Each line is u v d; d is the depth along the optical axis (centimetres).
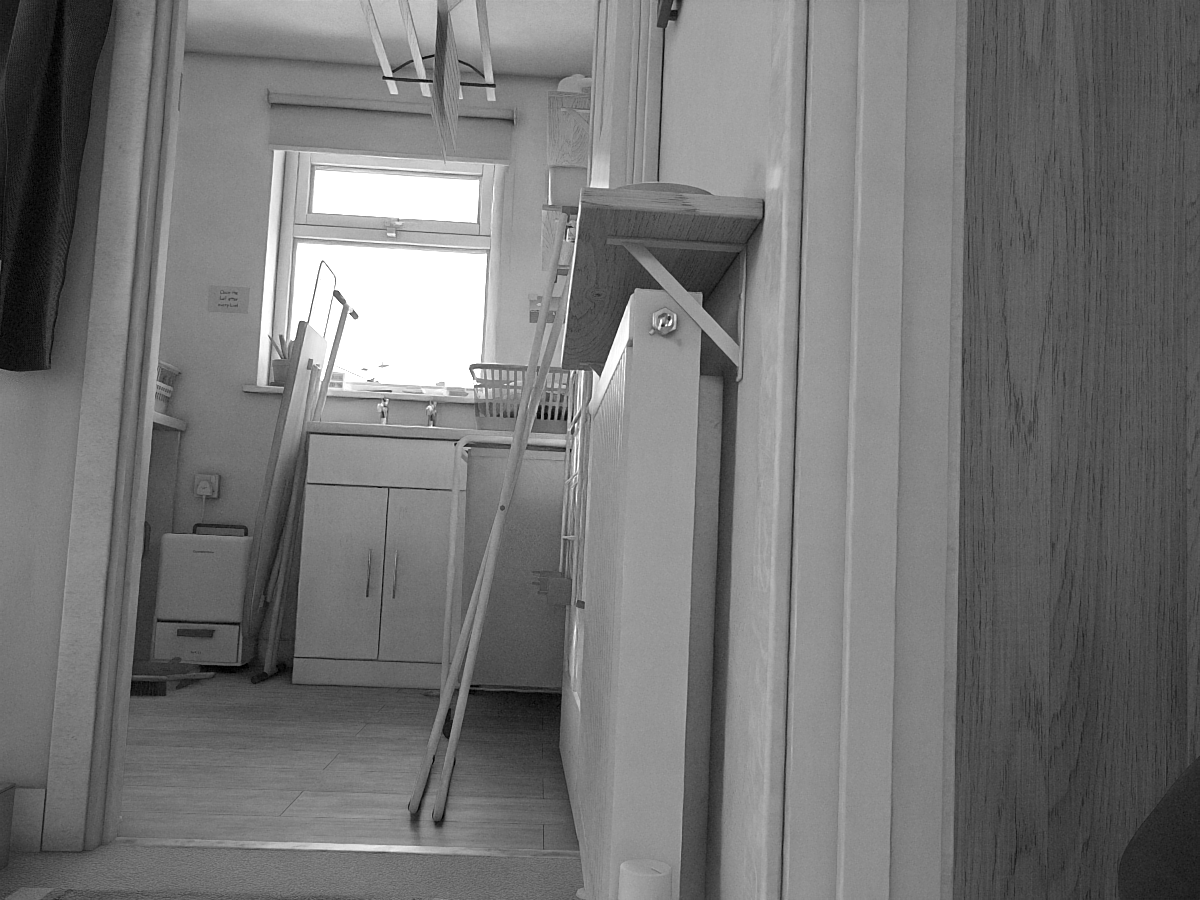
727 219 84.9
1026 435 81.0
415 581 350.9
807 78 72.1
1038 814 78.6
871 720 66.3
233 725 269.9
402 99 410.5
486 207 425.6
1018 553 80.2
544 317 193.1
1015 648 79.6
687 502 90.4
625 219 86.1
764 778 68.2
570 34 378.5
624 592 89.4
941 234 70.5
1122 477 81.2
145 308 172.4
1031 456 80.9
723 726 91.1
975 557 80.0
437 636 349.8
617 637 92.1
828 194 70.2
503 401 363.0
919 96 71.2
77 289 169.5
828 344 69.4
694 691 97.4
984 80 83.3
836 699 67.5
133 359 169.1
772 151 75.8
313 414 372.1
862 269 68.7
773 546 69.4
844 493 68.6
